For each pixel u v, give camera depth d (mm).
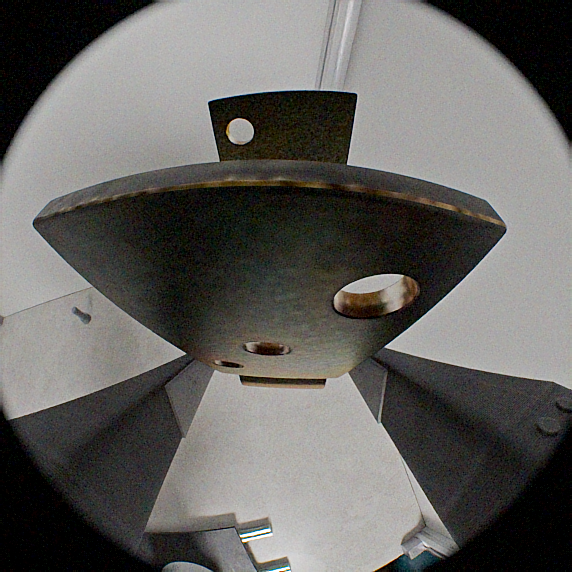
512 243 122
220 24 143
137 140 253
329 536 223
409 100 169
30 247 262
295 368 70
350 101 58
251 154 80
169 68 177
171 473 270
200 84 221
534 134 66
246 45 186
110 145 233
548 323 93
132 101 194
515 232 116
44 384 280
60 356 337
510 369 132
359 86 229
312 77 261
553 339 87
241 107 62
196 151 323
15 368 259
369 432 364
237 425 353
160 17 99
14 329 317
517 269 121
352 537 220
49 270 341
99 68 119
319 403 396
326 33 182
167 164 319
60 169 204
